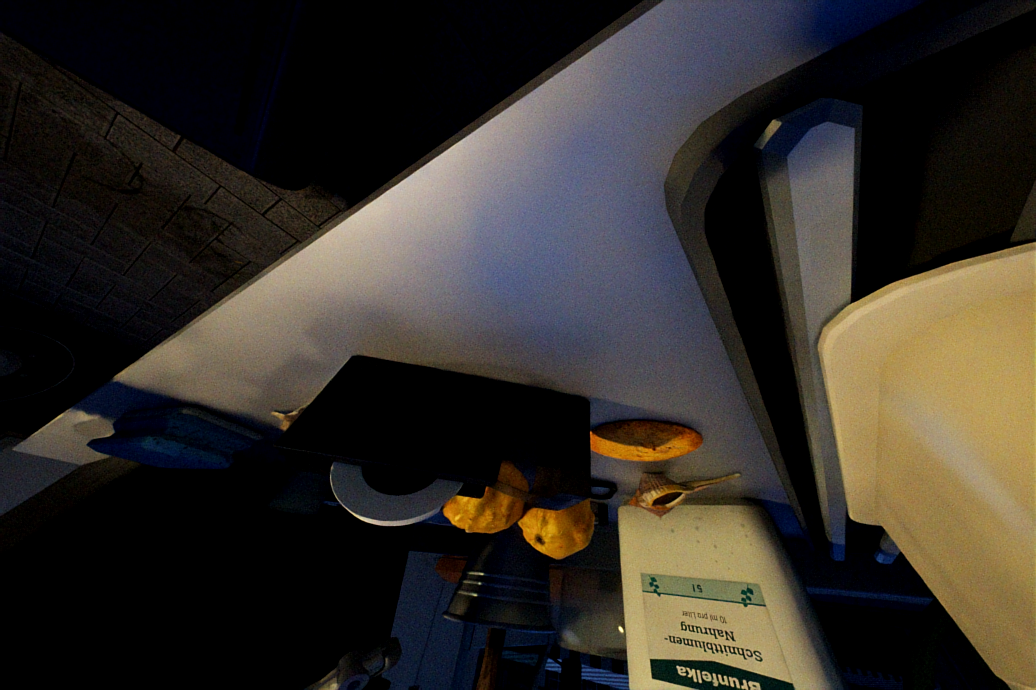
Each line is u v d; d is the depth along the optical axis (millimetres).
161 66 466
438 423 143
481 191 88
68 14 430
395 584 442
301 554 374
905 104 62
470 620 388
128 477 299
